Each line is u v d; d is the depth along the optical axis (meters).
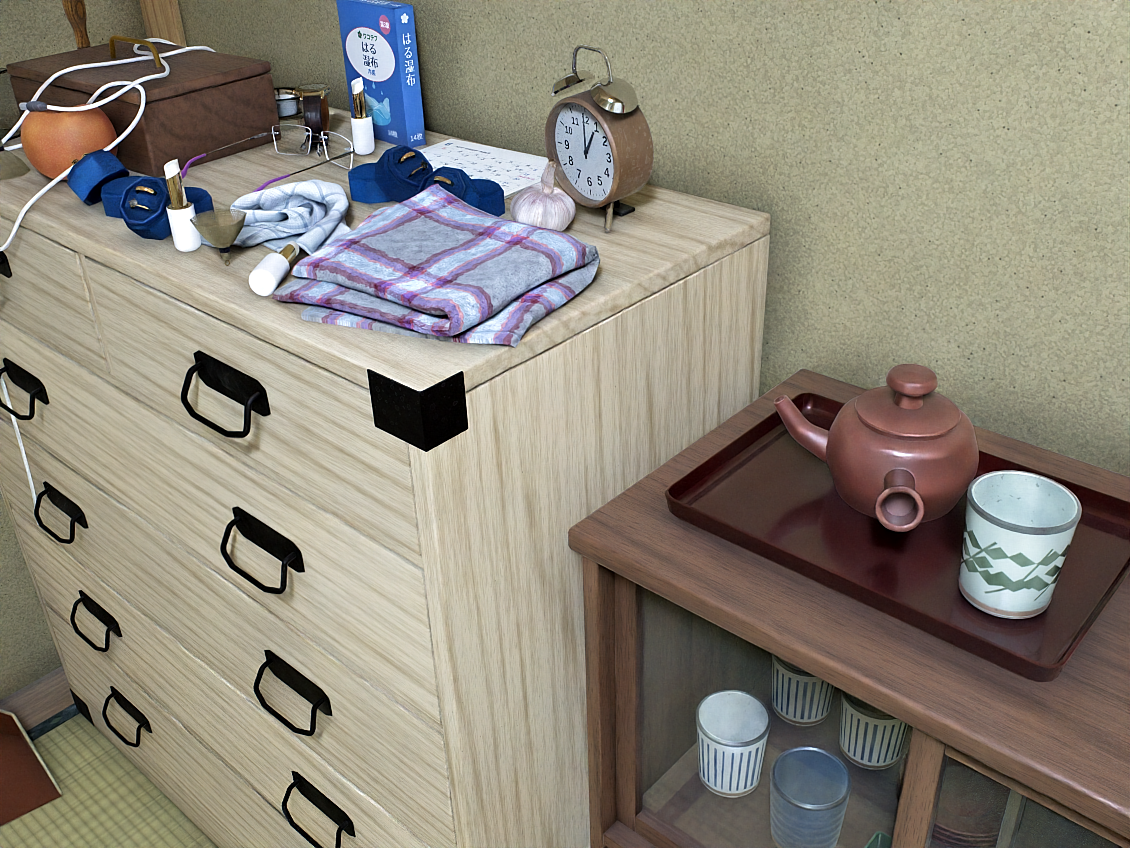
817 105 0.935
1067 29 0.779
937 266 0.920
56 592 1.554
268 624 1.068
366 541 0.862
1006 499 0.734
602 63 1.073
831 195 0.961
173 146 1.147
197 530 1.095
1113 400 0.865
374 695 0.968
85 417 1.183
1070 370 0.879
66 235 1.019
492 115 1.206
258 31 1.437
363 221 0.932
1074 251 0.839
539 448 0.847
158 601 1.266
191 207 0.939
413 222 0.906
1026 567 0.687
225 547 1.010
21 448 1.340
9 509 1.545
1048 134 0.817
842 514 0.823
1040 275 0.864
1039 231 0.850
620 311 0.873
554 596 0.931
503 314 0.802
